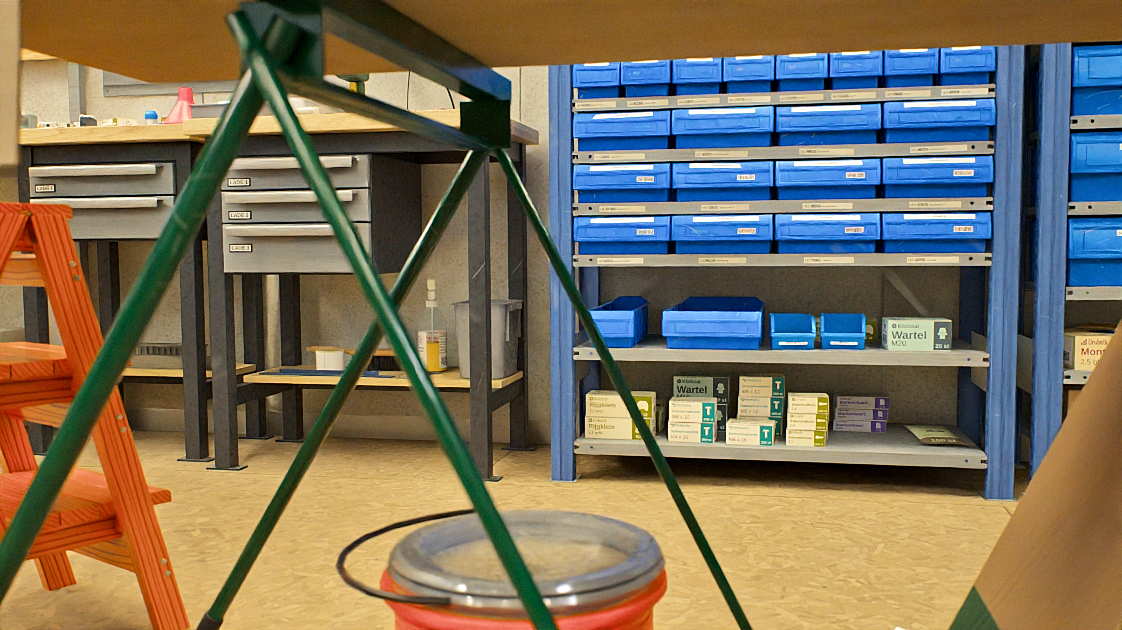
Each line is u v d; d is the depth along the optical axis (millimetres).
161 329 3169
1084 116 2176
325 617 1580
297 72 758
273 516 1400
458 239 2951
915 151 2251
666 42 1107
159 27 1024
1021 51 2189
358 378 1367
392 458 2756
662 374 2855
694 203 2359
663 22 1007
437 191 2954
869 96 2263
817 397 2365
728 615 1577
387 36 914
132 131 2644
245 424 3130
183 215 757
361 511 2209
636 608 1024
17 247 1371
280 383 2899
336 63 1224
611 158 2391
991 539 1970
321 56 753
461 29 1033
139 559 1472
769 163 2318
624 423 2481
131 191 2701
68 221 2746
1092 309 2614
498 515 703
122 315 774
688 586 1712
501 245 2926
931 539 1972
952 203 2242
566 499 2301
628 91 2374
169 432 3165
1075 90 2198
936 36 1085
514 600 978
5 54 695
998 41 1114
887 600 1638
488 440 2476
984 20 1008
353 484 2459
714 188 2360
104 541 1485
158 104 3119
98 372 781
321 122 2450
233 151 753
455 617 991
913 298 2660
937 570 1786
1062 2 934
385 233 2587
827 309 2750
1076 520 979
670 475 1314
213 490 2408
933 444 2398
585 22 1005
